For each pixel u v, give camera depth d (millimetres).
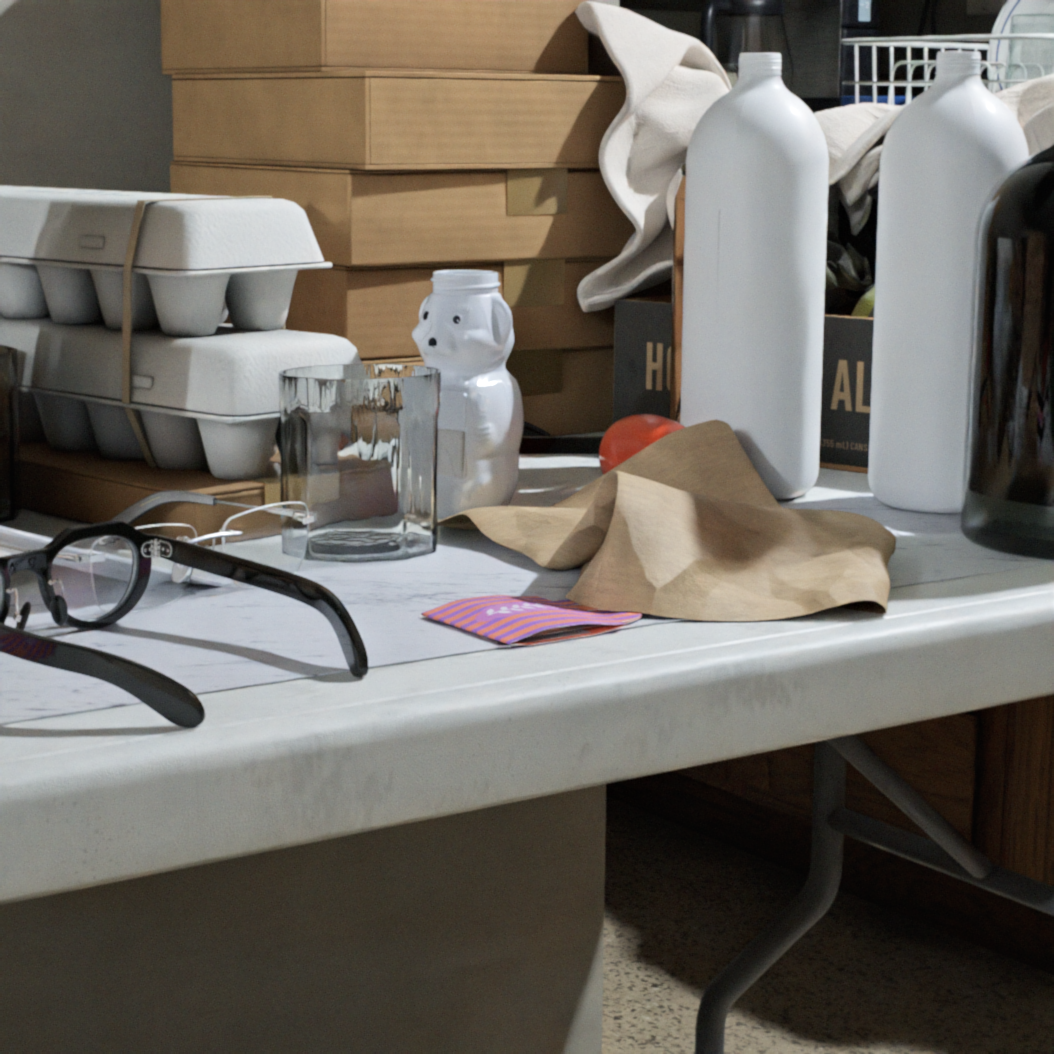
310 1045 1841
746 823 2932
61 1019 1701
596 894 2000
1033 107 1507
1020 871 2430
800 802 2708
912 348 1212
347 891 1840
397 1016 1889
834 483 1335
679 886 2808
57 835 747
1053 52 2787
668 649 919
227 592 1014
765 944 1784
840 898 2771
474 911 1921
